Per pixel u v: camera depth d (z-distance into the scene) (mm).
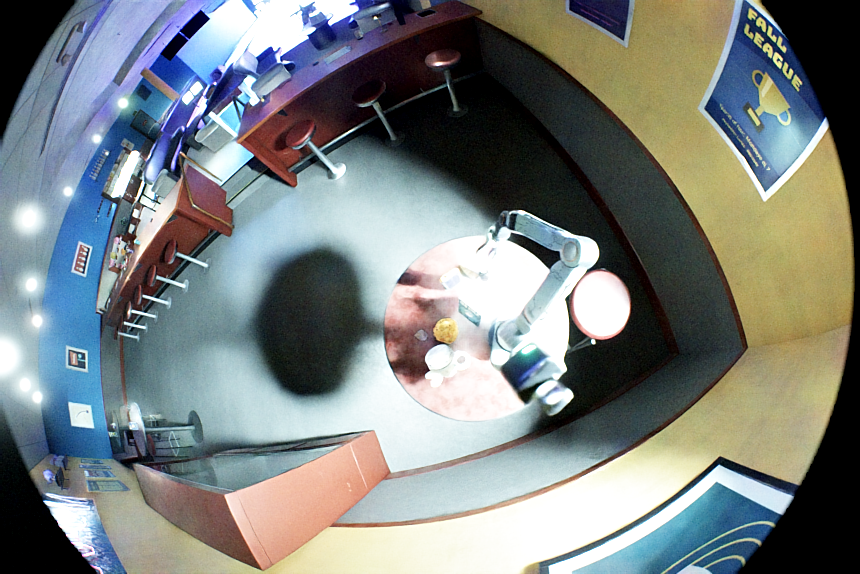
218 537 593
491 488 1086
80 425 1883
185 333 3234
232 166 3387
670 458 512
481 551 584
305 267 2696
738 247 617
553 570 348
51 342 1817
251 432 2374
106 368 3655
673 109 714
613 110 1171
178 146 4410
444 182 2469
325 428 2147
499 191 2276
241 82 2883
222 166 3549
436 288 1097
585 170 1886
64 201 2276
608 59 926
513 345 656
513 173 2283
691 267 1042
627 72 861
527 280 994
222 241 3408
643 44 624
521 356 318
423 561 605
